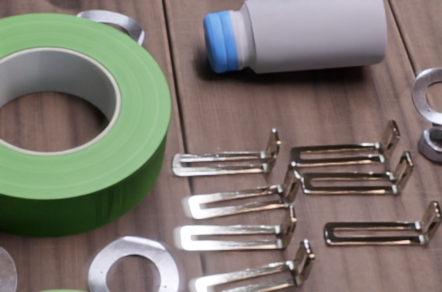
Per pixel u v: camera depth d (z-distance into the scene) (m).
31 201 0.471
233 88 0.585
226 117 0.569
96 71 0.536
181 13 0.622
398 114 0.588
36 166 0.482
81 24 0.551
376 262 0.515
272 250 0.512
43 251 0.494
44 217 0.483
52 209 0.478
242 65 0.575
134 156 0.494
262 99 0.582
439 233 0.533
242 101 0.579
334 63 0.575
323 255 0.514
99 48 0.540
